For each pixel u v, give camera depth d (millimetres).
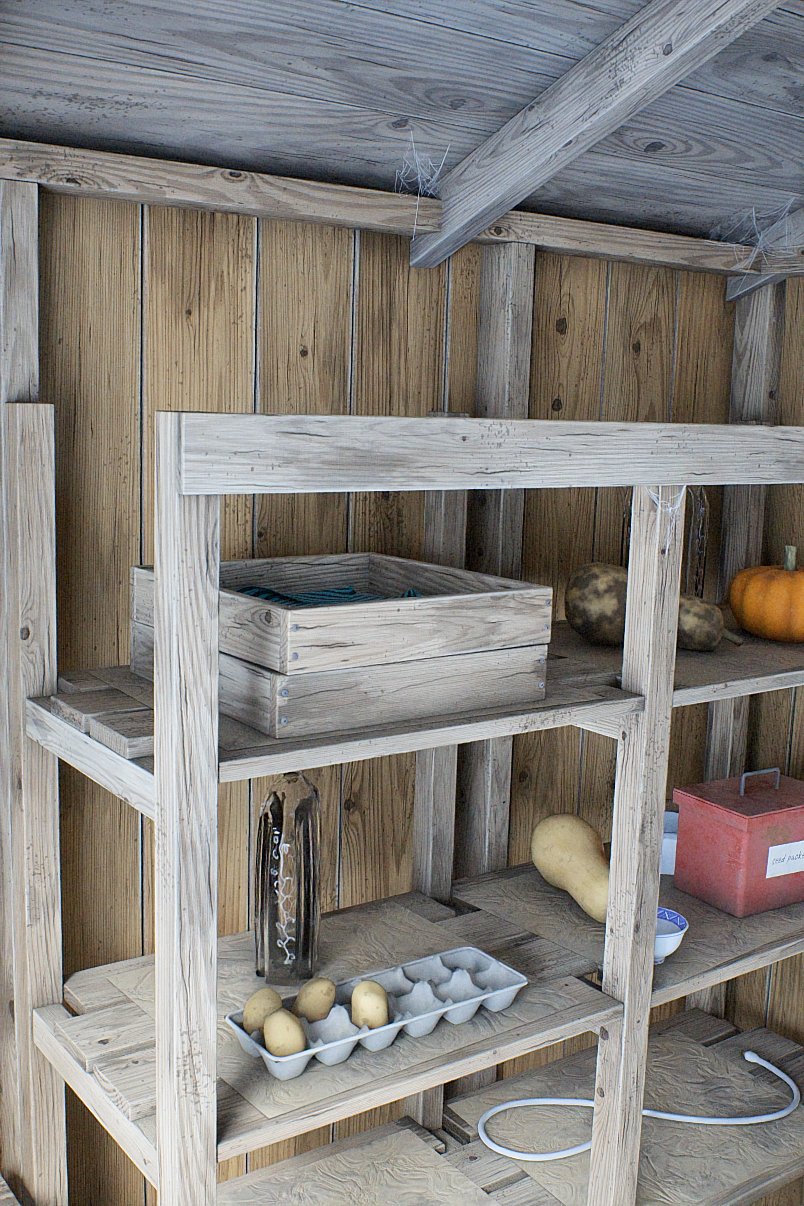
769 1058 1834
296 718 1067
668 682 1281
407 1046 1216
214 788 990
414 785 1690
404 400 1589
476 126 1398
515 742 1785
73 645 1381
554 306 1709
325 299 1501
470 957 1363
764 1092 1738
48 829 1283
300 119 1315
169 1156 1030
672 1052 1843
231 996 1306
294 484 978
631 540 1270
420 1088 1168
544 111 1349
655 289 1815
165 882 996
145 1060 1174
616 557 1848
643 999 1333
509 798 1709
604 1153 1361
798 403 1884
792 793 1613
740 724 1907
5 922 1339
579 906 1571
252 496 1483
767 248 1834
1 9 1052
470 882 1641
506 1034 1248
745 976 2039
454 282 1607
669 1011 2078
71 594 1371
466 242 1526
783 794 1608
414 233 1529
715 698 1331
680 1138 1622
